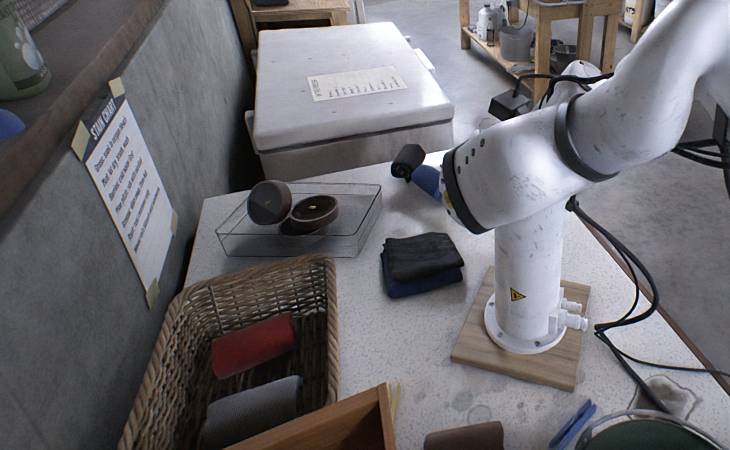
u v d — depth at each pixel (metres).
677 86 0.363
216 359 0.621
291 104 1.450
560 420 0.617
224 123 1.446
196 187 1.042
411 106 1.465
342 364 0.677
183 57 1.159
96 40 0.806
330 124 1.362
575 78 0.705
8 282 0.457
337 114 1.402
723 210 2.463
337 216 0.912
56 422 0.492
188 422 0.616
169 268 0.816
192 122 1.112
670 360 0.695
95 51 0.764
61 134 0.609
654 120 0.380
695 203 2.506
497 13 4.021
